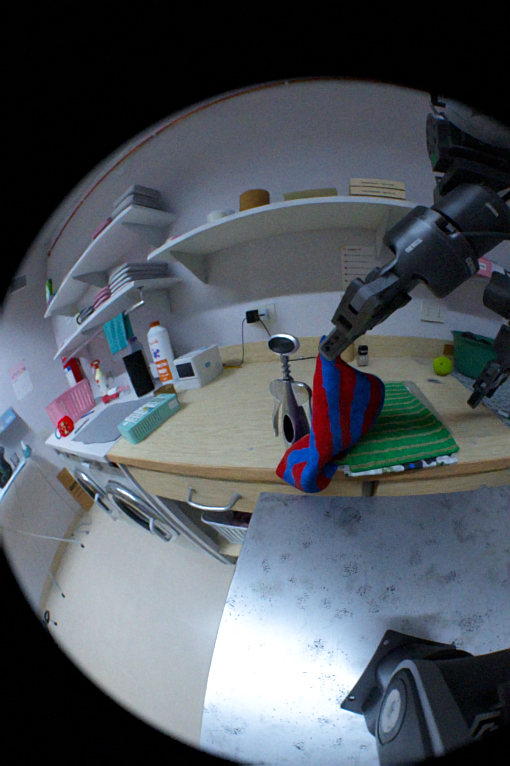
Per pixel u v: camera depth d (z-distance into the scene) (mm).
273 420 323
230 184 334
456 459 282
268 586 168
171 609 564
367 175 339
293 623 135
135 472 370
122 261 424
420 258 98
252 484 343
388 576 174
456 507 234
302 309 689
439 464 279
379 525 229
